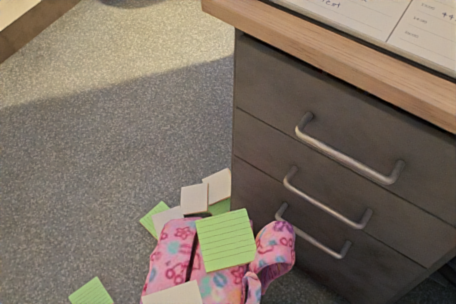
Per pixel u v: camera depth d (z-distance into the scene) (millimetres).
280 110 627
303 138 573
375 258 772
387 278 799
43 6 1470
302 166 699
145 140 1284
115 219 1156
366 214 666
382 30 471
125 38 1499
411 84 446
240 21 511
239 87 647
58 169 1235
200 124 1312
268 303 1043
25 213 1166
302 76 549
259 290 559
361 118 540
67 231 1139
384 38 464
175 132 1298
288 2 495
